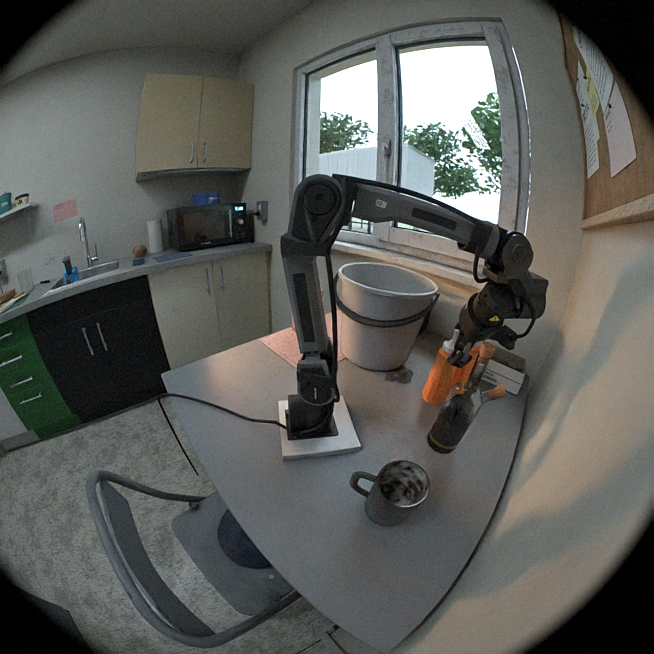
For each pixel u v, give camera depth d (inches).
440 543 9.26
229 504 12.36
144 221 56.43
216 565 14.04
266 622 14.87
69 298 33.25
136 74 31.97
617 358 5.03
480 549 8.81
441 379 19.52
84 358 38.54
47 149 25.77
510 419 17.77
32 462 24.91
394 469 12.49
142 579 6.14
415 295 20.50
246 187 64.22
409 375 25.31
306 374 14.49
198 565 13.57
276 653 9.36
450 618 3.92
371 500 11.31
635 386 2.85
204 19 24.00
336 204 10.20
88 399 40.75
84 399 39.94
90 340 38.86
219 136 49.74
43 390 31.31
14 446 24.26
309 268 12.68
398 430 18.53
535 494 7.66
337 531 11.07
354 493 13.56
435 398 20.34
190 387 22.47
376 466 15.48
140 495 31.51
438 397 20.20
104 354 41.99
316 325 13.91
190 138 45.27
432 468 14.75
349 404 21.55
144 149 39.21
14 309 22.82
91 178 40.24
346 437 17.33
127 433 44.32
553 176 14.90
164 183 55.83
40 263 37.26
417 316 21.27
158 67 34.83
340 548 9.99
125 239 54.41
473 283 26.03
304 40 30.55
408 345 24.63
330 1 20.03
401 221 10.77
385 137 30.52
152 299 46.95
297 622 15.28
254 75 46.28
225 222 58.38
